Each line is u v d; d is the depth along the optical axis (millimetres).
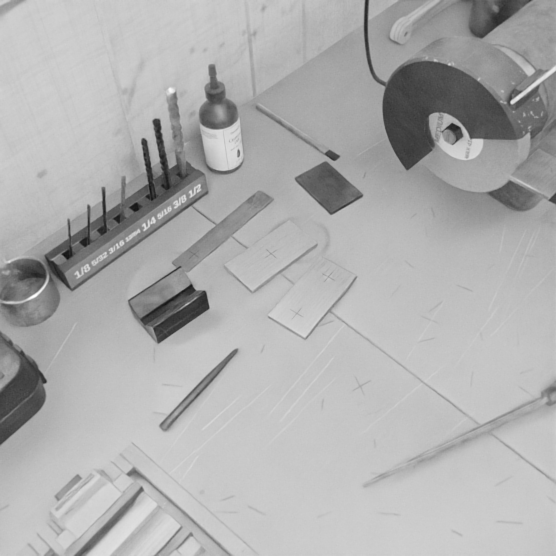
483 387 720
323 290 794
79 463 690
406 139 791
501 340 752
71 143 819
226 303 796
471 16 1069
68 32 736
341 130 959
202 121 857
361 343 758
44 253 852
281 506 657
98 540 612
